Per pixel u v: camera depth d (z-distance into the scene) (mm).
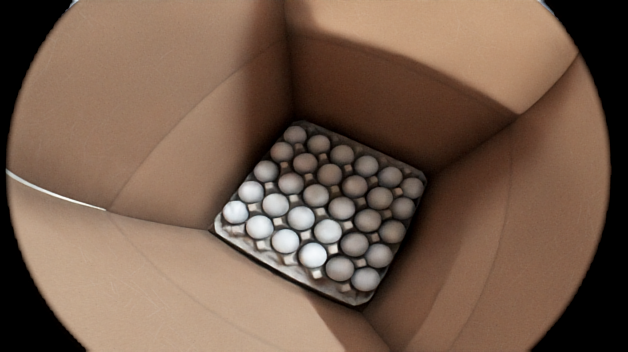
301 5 187
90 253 74
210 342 73
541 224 87
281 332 120
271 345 97
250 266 271
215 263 204
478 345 68
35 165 58
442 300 144
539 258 73
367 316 252
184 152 204
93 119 95
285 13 206
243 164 344
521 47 101
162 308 79
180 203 239
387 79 235
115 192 140
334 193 322
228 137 265
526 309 56
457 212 217
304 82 319
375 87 258
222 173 299
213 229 339
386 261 265
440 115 239
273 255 297
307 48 248
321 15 191
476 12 104
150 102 135
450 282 153
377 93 266
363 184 315
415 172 361
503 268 102
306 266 276
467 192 218
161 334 58
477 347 67
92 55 69
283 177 323
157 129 157
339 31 202
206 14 125
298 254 287
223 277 178
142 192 172
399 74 219
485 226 154
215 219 317
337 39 214
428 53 173
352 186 315
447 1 112
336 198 316
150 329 57
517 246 101
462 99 198
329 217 325
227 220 302
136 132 137
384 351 139
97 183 118
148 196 182
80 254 65
